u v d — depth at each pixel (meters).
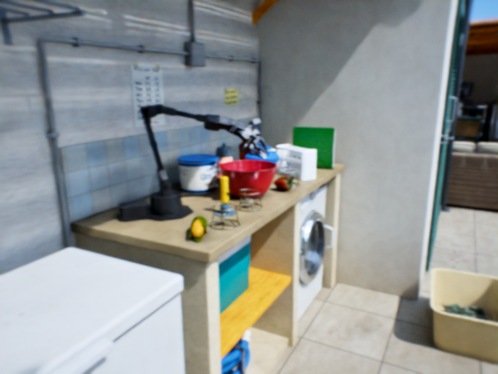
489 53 10.148
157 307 1.159
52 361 0.871
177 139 2.124
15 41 1.331
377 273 2.815
